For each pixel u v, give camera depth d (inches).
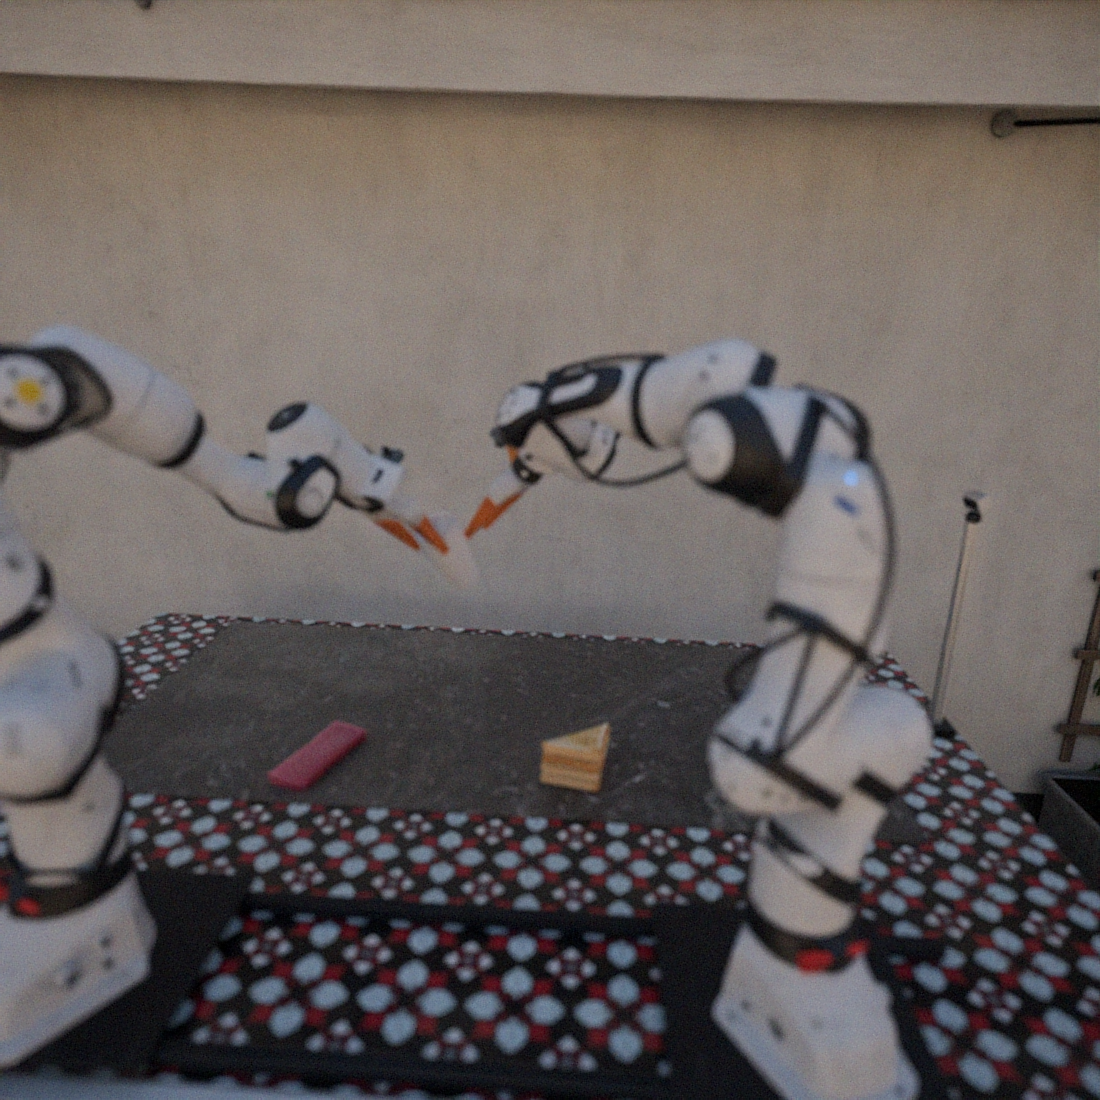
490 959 39.91
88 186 80.54
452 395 85.37
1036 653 91.85
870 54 66.08
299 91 77.61
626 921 41.78
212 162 79.59
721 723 32.31
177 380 85.71
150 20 66.80
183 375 85.55
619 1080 33.23
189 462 43.27
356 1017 36.47
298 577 91.65
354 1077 33.38
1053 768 95.89
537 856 47.46
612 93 67.35
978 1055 35.80
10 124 79.16
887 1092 32.40
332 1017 36.43
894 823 51.65
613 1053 35.15
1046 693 93.21
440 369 84.64
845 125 77.18
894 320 82.06
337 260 81.85
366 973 38.84
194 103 78.17
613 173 78.88
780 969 33.76
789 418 31.17
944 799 54.67
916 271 80.69
